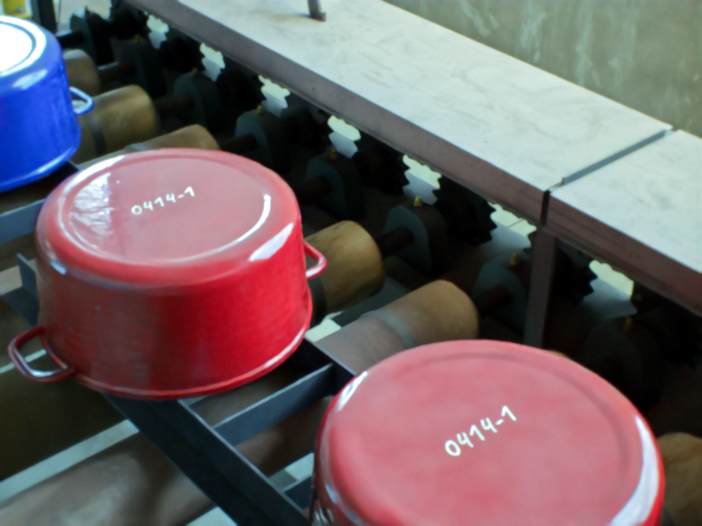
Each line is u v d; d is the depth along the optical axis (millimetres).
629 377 1094
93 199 970
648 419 1092
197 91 1530
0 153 1178
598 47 3305
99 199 970
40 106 1195
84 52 1751
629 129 1135
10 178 1196
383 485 696
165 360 908
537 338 1126
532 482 699
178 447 934
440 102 1181
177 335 897
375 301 1323
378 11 1382
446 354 800
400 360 794
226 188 987
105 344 908
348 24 1348
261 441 976
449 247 1335
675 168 1071
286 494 853
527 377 781
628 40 3214
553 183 1046
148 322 890
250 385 1004
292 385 950
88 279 885
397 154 1386
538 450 722
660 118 3227
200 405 986
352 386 772
